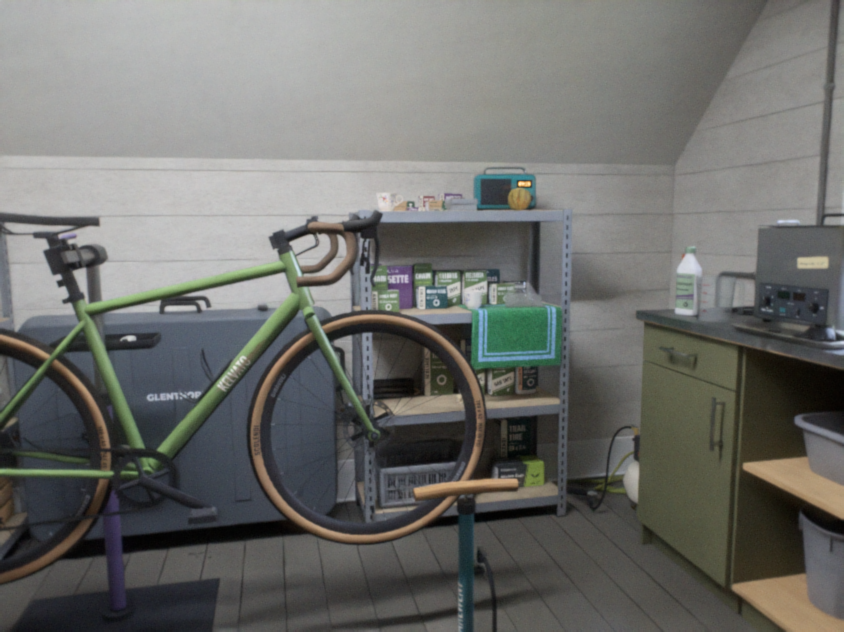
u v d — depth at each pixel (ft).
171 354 8.049
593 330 10.549
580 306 10.442
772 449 6.716
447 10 7.840
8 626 6.858
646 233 10.531
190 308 9.151
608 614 6.980
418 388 10.028
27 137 8.263
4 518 8.457
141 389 8.025
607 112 9.433
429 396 9.572
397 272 8.997
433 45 8.169
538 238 9.913
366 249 8.251
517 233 10.056
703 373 7.050
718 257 9.554
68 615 6.982
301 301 5.954
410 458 10.080
